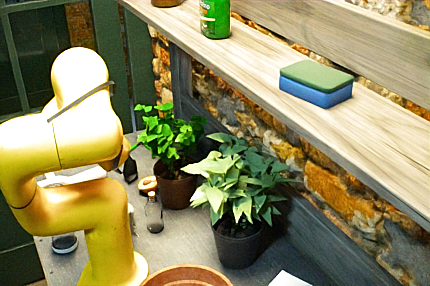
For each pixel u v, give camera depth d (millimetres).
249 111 1312
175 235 1104
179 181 1120
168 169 1192
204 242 1083
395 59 694
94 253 838
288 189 1046
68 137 614
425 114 761
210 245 1074
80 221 781
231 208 938
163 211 1178
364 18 727
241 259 989
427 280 851
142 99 1904
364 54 748
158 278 811
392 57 698
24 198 672
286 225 1077
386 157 569
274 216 1118
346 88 686
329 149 599
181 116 1496
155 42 1804
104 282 871
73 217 775
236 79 771
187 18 1046
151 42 1813
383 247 951
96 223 795
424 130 621
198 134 1109
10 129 605
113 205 795
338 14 776
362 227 961
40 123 614
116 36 1783
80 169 1339
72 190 787
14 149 598
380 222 933
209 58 846
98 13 1713
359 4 811
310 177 1091
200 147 1421
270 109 701
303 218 1004
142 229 1124
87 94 632
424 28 714
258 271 1005
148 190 1219
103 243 821
